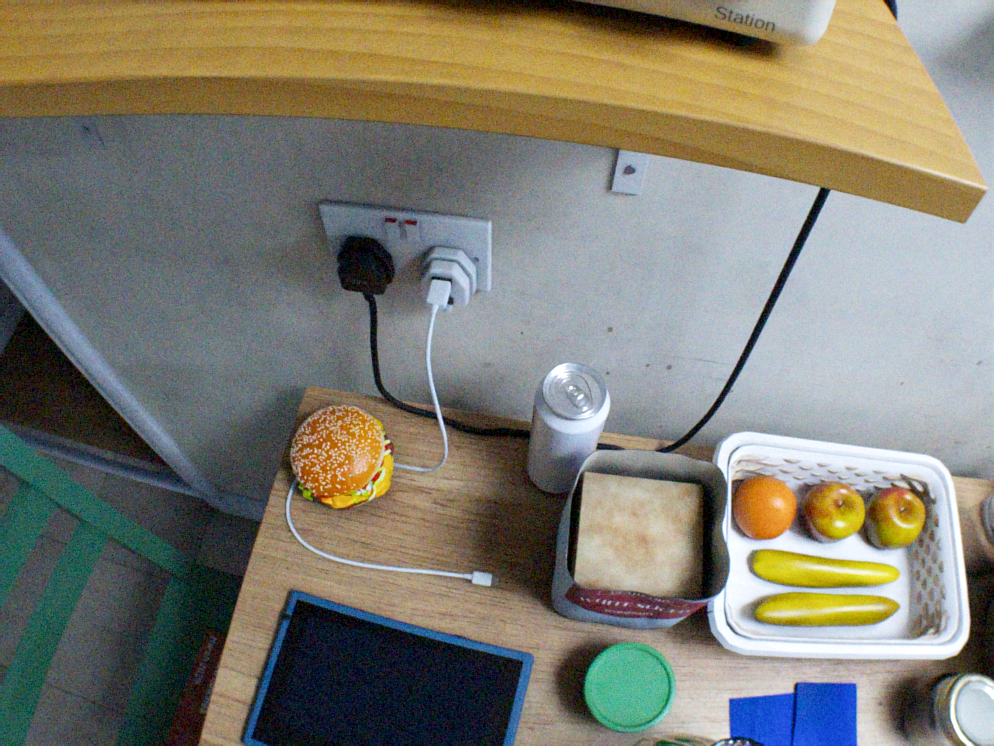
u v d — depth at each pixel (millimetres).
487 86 178
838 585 590
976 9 278
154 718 752
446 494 661
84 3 226
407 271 563
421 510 651
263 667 554
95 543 679
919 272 460
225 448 1064
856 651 503
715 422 713
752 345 508
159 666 795
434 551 627
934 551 581
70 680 1141
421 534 637
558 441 555
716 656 570
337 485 606
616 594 488
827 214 435
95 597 1253
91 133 470
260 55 189
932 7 285
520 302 588
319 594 598
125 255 623
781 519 600
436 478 671
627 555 523
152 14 213
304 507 648
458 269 522
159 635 821
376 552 625
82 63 194
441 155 457
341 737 512
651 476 582
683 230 479
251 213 540
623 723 499
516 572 618
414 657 558
